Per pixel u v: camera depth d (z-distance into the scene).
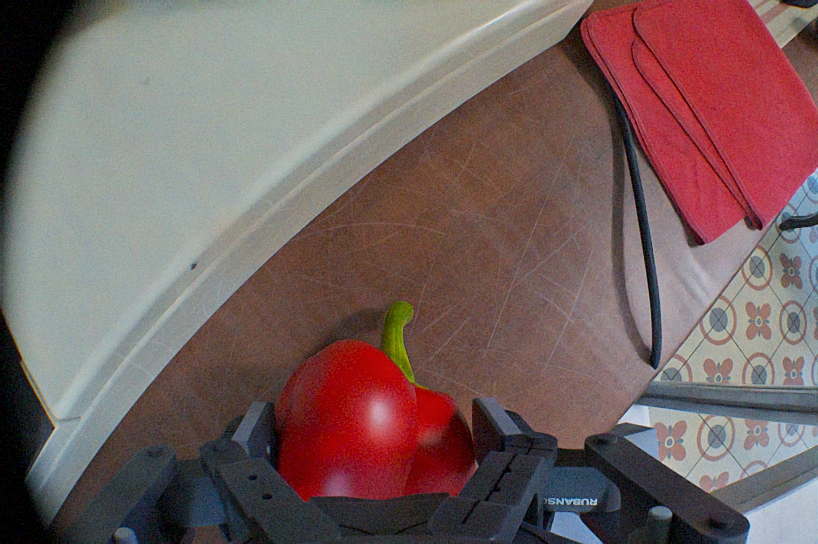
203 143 0.118
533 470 0.103
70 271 0.096
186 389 0.171
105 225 0.103
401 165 0.218
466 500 0.084
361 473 0.131
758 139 0.299
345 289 0.204
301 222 0.180
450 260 0.222
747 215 0.292
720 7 0.304
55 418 0.090
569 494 0.129
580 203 0.249
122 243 0.105
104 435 0.136
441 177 0.225
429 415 0.153
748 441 1.207
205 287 0.141
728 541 0.084
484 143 0.234
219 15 0.120
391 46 0.143
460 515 0.078
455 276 0.222
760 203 0.290
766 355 1.257
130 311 0.105
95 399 0.111
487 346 0.224
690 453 1.136
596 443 0.132
